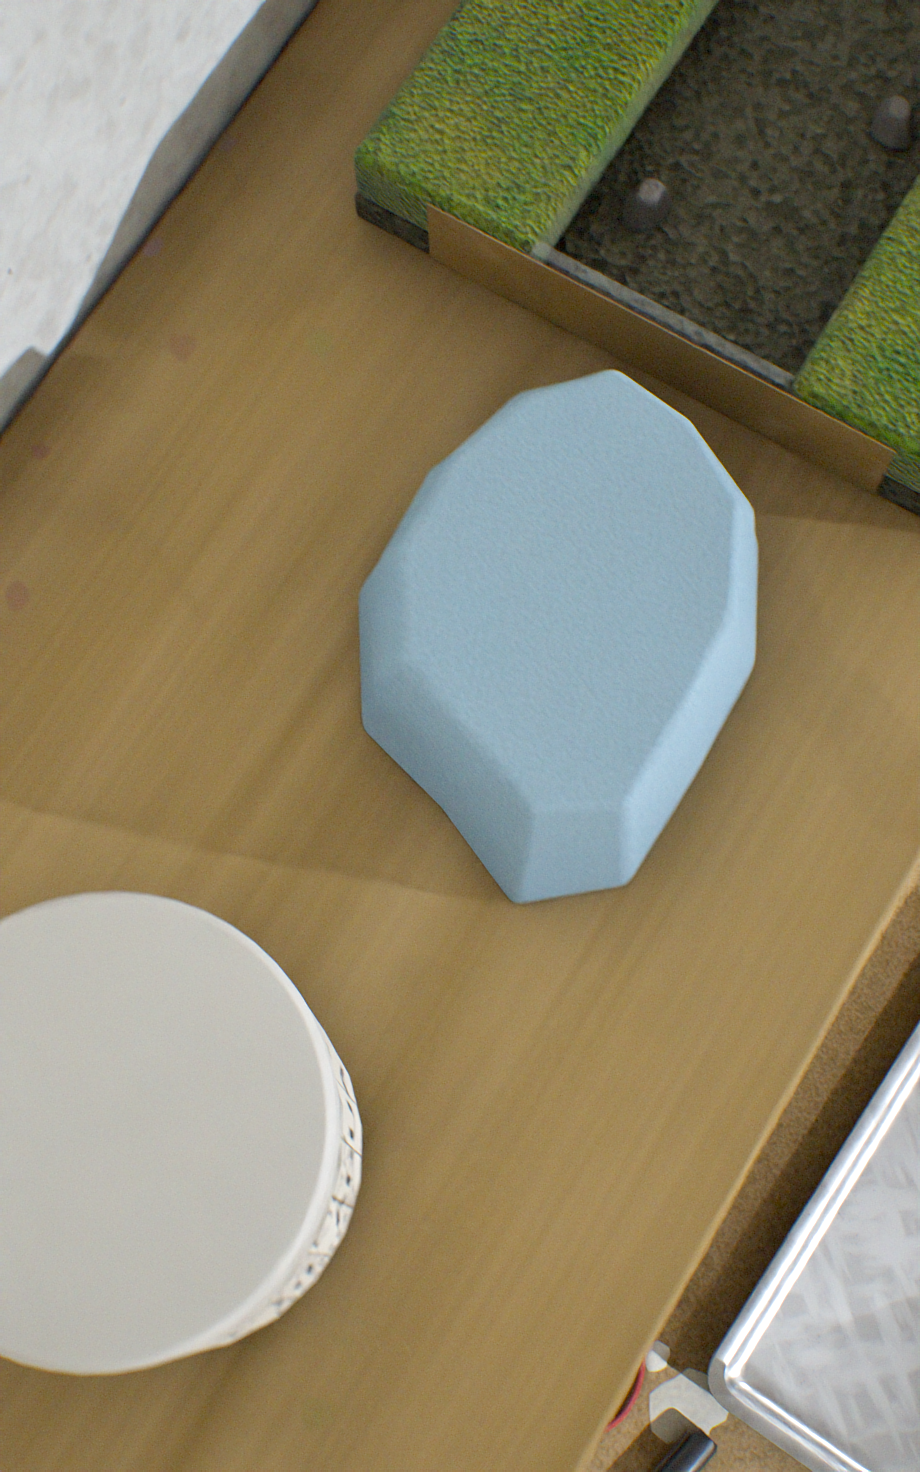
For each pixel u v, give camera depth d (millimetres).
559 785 345
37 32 339
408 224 404
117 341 407
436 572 358
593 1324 347
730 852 371
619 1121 357
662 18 398
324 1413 344
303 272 410
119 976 292
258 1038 288
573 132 391
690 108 410
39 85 348
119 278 411
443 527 360
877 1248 961
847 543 389
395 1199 354
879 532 390
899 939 1008
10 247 369
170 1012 290
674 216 403
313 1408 344
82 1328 277
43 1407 346
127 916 294
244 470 397
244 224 414
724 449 396
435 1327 348
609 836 352
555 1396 344
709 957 366
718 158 406
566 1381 344
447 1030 363
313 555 392
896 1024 995
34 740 382
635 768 346
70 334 411
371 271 410
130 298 410
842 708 379
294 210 415
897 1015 996
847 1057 991
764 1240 966
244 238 413
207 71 405
